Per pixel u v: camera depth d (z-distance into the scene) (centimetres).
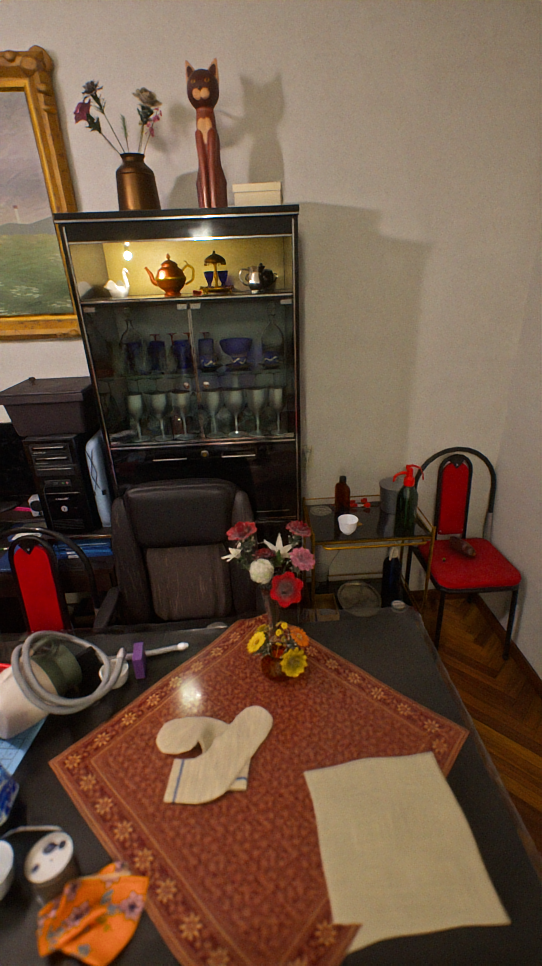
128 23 158.2
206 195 157.6
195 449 179.7
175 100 167.3
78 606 253.6
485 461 227.9
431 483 237.5
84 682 126.8
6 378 205.5
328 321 201.5
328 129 172.8
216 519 166.7
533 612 209.3
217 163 156.0
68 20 157.3
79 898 81.7
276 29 160.5
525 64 167.8
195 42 161.0
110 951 75.9
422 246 190.8
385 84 168.1
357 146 175.4
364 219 185.7
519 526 216.5
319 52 163.6
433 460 226.7
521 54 166.6
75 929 77.5
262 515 193.5
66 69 162.5
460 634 243.0
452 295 199.4
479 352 210.2
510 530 224.5
